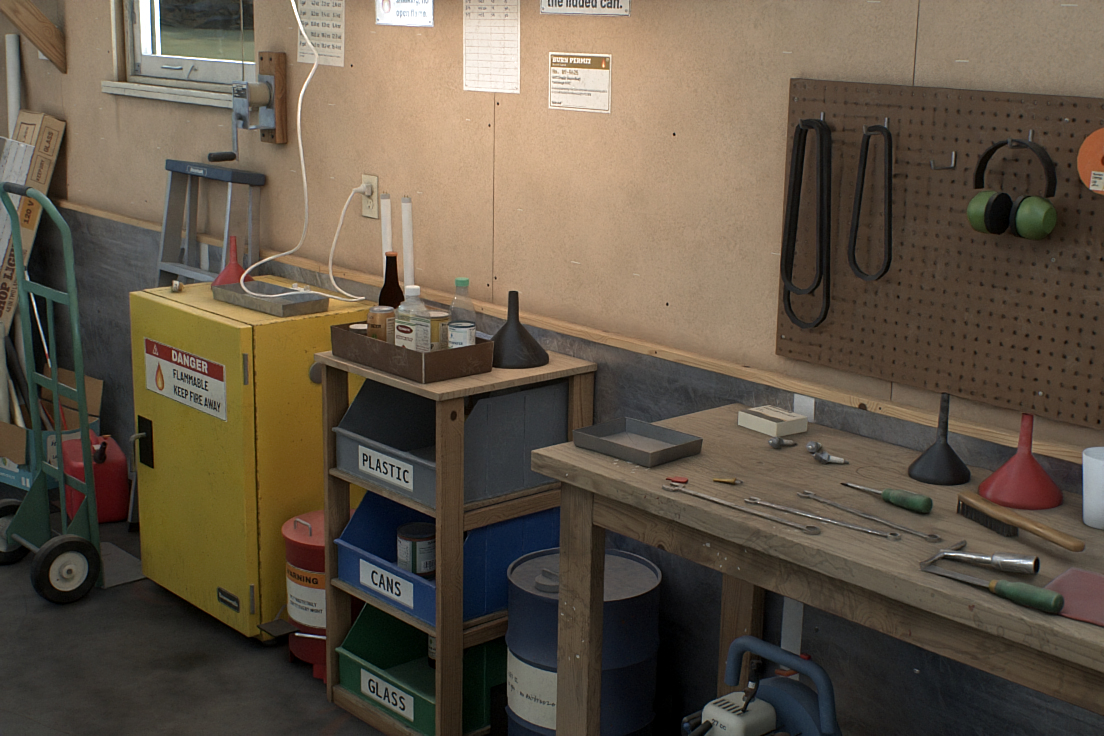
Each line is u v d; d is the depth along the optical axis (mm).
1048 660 2207
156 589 4565
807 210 3099
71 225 5635
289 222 4588
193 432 4173
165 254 4889
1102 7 2601
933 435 2941
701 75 3292
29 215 5585
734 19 3202
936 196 2869
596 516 2892
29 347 4624
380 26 4117
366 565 3677
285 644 4197
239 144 4738
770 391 3232
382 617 3893
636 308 3539
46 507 4751
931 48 2860
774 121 3161
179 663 4066
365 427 3747
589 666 2971
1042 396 2762
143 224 5209
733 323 3323
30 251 5610
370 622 3870
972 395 2871
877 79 2959
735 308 3313
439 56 3947
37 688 3906
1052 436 2785
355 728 3725
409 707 3624
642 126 3444
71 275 4308
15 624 4296
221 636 4241
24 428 5357
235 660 4091
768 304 3242
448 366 3423
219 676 3993
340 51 4264
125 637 4223
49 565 4378
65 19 5504
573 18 3560
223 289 4208
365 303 4232
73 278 4313
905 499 2612
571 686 3014
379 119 4179
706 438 3027
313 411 4106
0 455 5442
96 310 5578
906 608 2383
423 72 4006
